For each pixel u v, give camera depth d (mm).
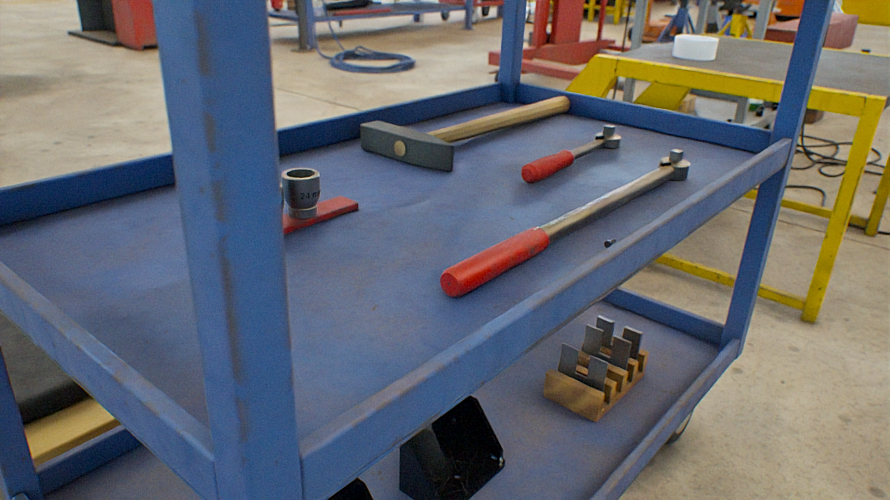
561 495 791
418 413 399
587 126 1077
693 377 1017
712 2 5260
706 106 2729
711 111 2650
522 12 1151
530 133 1025
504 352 459
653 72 1560
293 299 540
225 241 256
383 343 487
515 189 795
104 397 406
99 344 411
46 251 600
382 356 472
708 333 1106
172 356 462
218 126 239
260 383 292
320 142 916
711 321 1101
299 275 577
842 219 1395
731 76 1453
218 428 308
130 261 589
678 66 1538
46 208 670
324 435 345
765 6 2097
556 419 916
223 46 231
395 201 745
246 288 270
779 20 6148
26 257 588
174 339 481
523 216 719
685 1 4889
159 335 485
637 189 763
